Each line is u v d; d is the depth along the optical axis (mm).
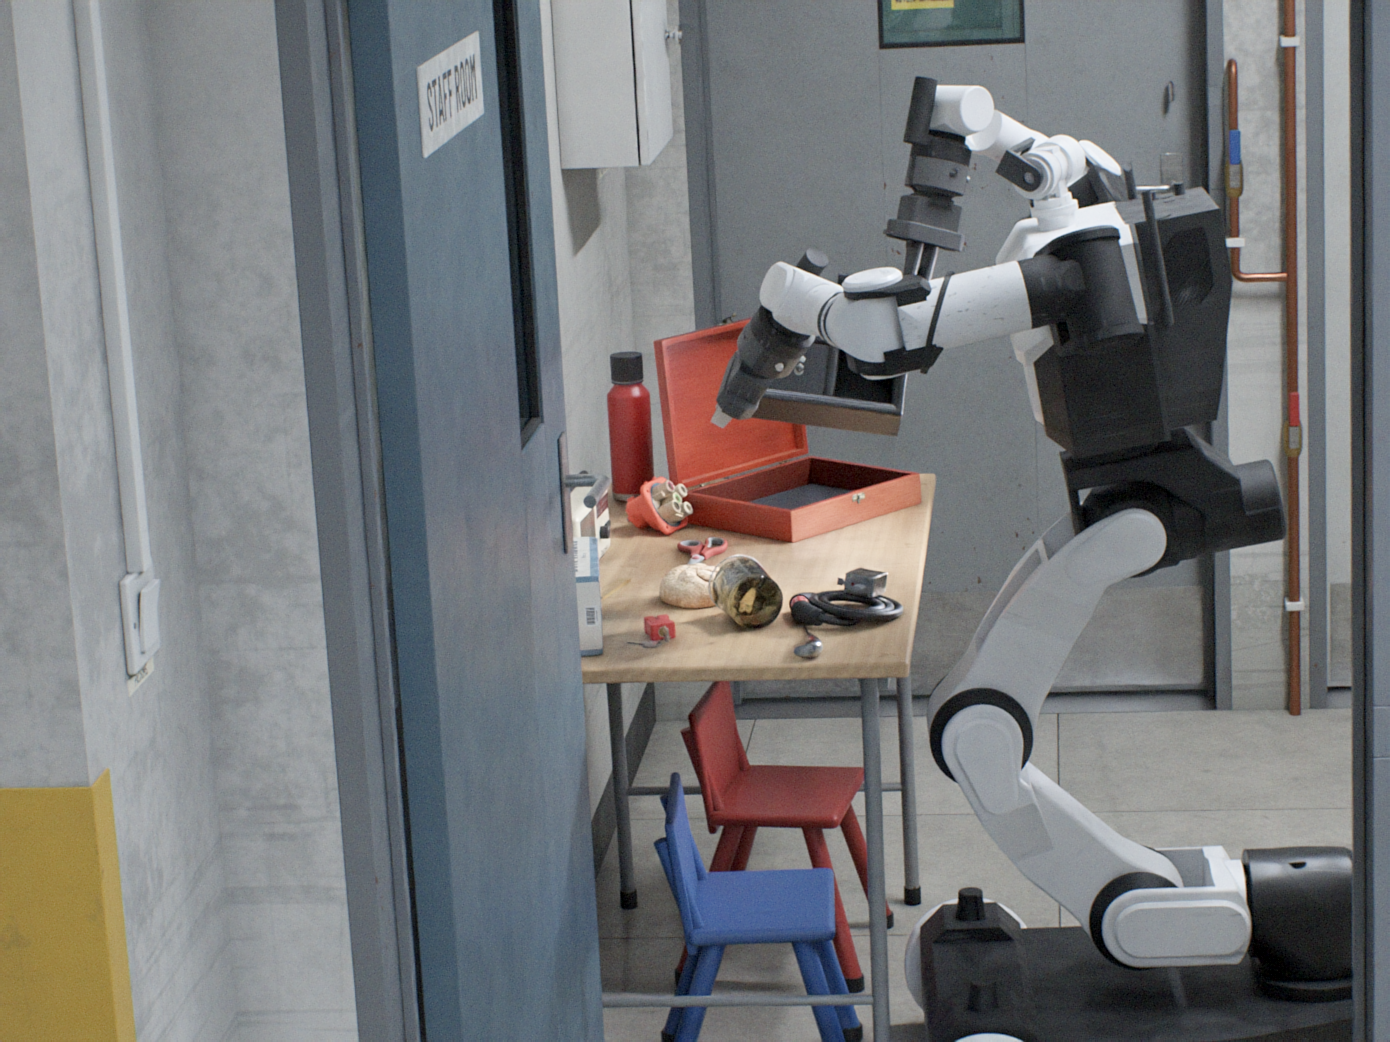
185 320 3133
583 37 5515
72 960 2867
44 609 2793
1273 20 6197
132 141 3007
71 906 2854
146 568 2960
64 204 2797
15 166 2701
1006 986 4696
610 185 6185
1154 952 4630
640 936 5499
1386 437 3043
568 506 4225
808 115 6448
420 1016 4217
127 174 2988
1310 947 4648
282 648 3204
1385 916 3156
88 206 2866
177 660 3115
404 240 3246
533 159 4046
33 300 2728
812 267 4557
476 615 3582
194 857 3157
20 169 2702
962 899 4900
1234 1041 4529
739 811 5222
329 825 3244
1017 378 6533
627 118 5541
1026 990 4691
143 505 2956
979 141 4891
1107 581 4524
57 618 2794
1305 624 6475
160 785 3046
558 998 4078
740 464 5333
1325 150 6363
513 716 3802
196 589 3189
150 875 3006
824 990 4736
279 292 3117
